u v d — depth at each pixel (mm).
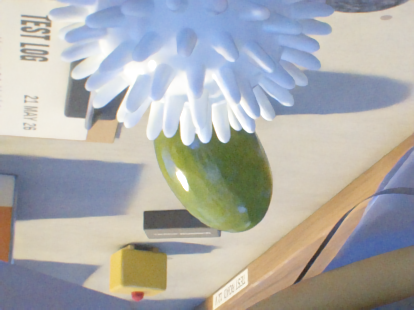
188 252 729
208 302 870
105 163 546
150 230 627
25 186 581
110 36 277
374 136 514
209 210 448
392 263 112
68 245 705
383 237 127
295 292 110
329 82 450
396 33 405
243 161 442
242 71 279
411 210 131
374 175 550
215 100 287
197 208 450
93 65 293
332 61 429
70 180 572
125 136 508
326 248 651
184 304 902
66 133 492
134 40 272
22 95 447
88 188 586
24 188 584
